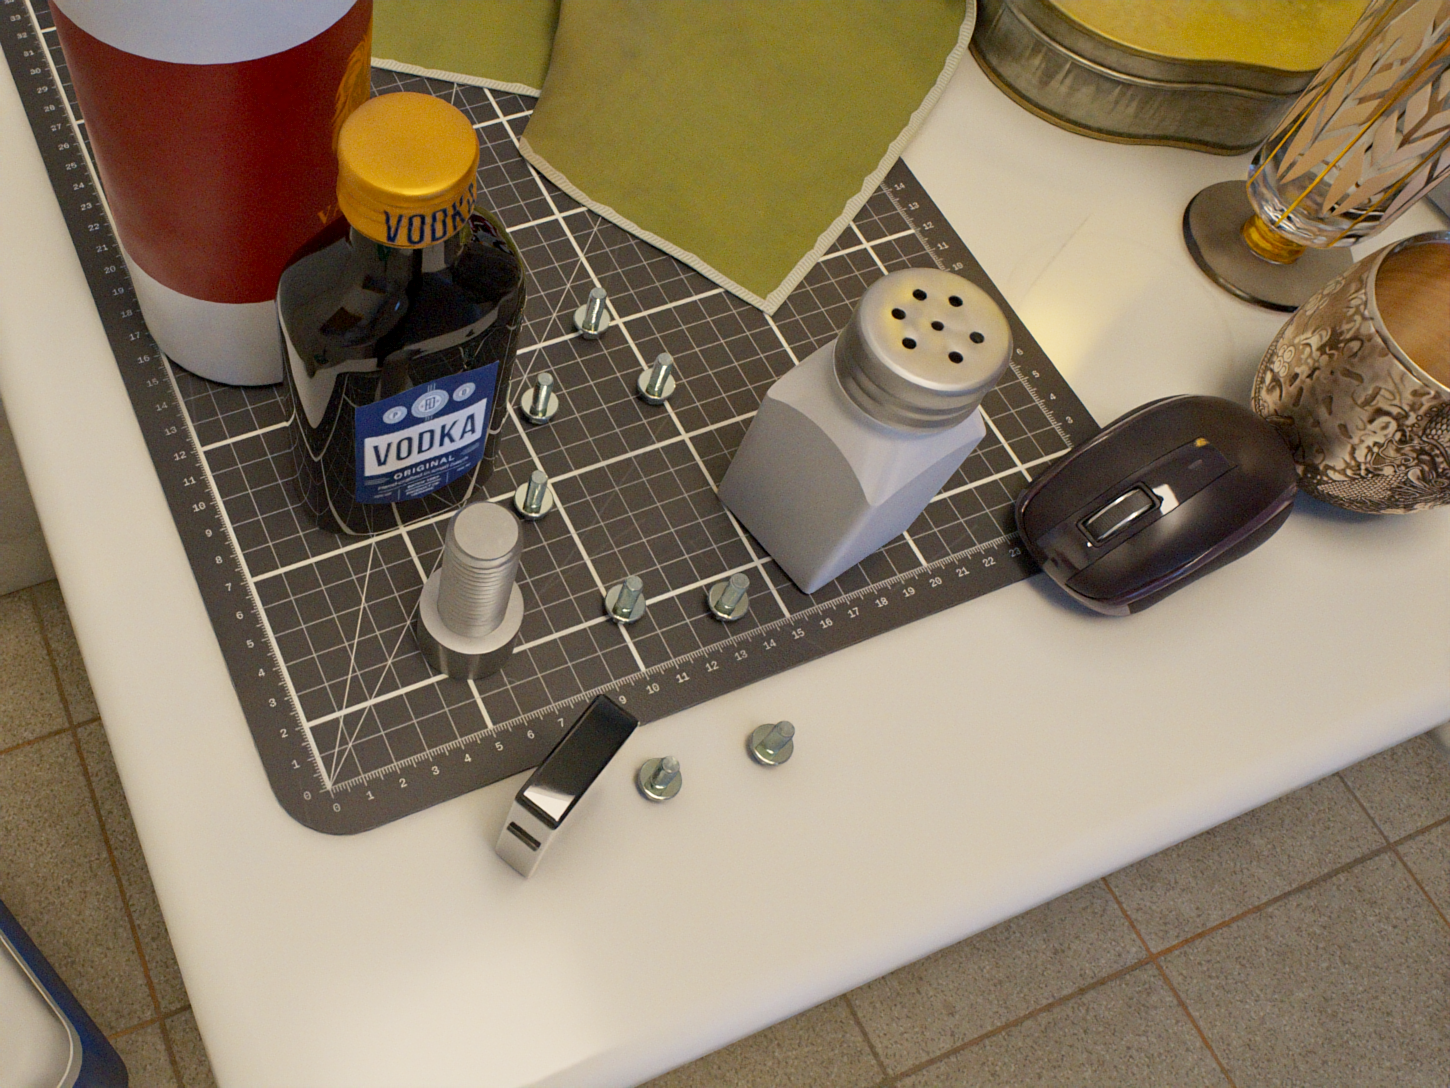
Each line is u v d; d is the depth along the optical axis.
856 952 0.343
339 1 0.287
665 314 0.429
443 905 0.341
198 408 0.403
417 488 0.366
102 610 0.375
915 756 0.367
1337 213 0.412
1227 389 0.431
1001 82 0.487
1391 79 0.374
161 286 0.367
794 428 0.344
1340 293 0.372
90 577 0.380
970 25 0.488
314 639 0.370
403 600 0.377
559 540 0.389
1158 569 0.367
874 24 0.500
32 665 1.282
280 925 0.337
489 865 0.347
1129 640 0.387
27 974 0.876
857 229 0.450
